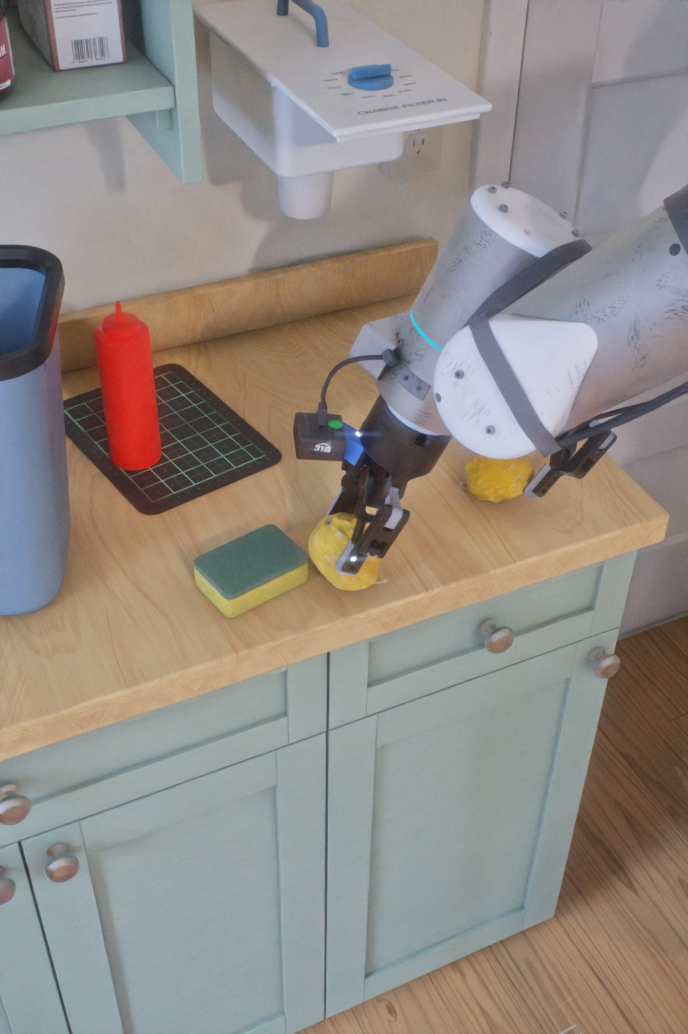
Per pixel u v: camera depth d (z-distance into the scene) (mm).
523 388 820
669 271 755
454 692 1354
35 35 1098
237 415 1386
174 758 1207
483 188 953
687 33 1602
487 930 1749
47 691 1064
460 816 1536
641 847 2040
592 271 796
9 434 982
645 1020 1806
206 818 1301
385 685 1290
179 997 1496
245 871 1395
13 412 970
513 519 1260
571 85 1569
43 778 1149
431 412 1010
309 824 1383
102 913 1320
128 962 1400
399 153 1224
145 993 1456
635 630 2434
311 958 1569
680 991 1843
